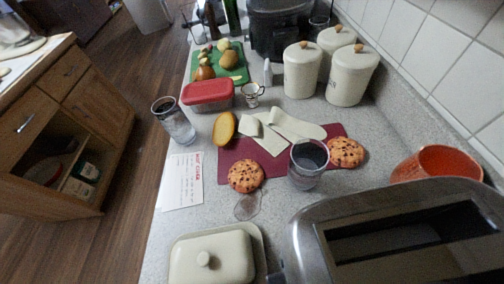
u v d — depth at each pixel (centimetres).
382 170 41.2
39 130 111.0
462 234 20.7
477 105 29.9
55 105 120.1
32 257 135.5
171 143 55.9
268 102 59.8
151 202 146.4
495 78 27.2
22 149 101.8
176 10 414.2
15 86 99.5
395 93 44.2
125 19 434.3
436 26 34.4
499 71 26.6
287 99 59.2
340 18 64.5
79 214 140.8
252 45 74.6
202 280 29.4
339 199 21.0
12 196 108.2
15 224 154.2
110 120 162.7
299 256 18.5
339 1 66.8
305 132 49.5
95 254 129.6
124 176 165.6
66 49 135.3
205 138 55.0
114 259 125.7
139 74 270.0
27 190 103.7
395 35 44.1
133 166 170.7
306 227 19.9
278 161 46.1
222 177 46.0
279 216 38.9
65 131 142.8
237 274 29.2
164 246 39.0
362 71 43.7
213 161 49.7
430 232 23.6
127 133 194.0
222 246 31.8
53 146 140.9
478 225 18.9
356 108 52.6
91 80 150.0
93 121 145.8
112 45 352.2
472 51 29.5
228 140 49.8
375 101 52.1
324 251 18.3
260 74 69.4
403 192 20.4
